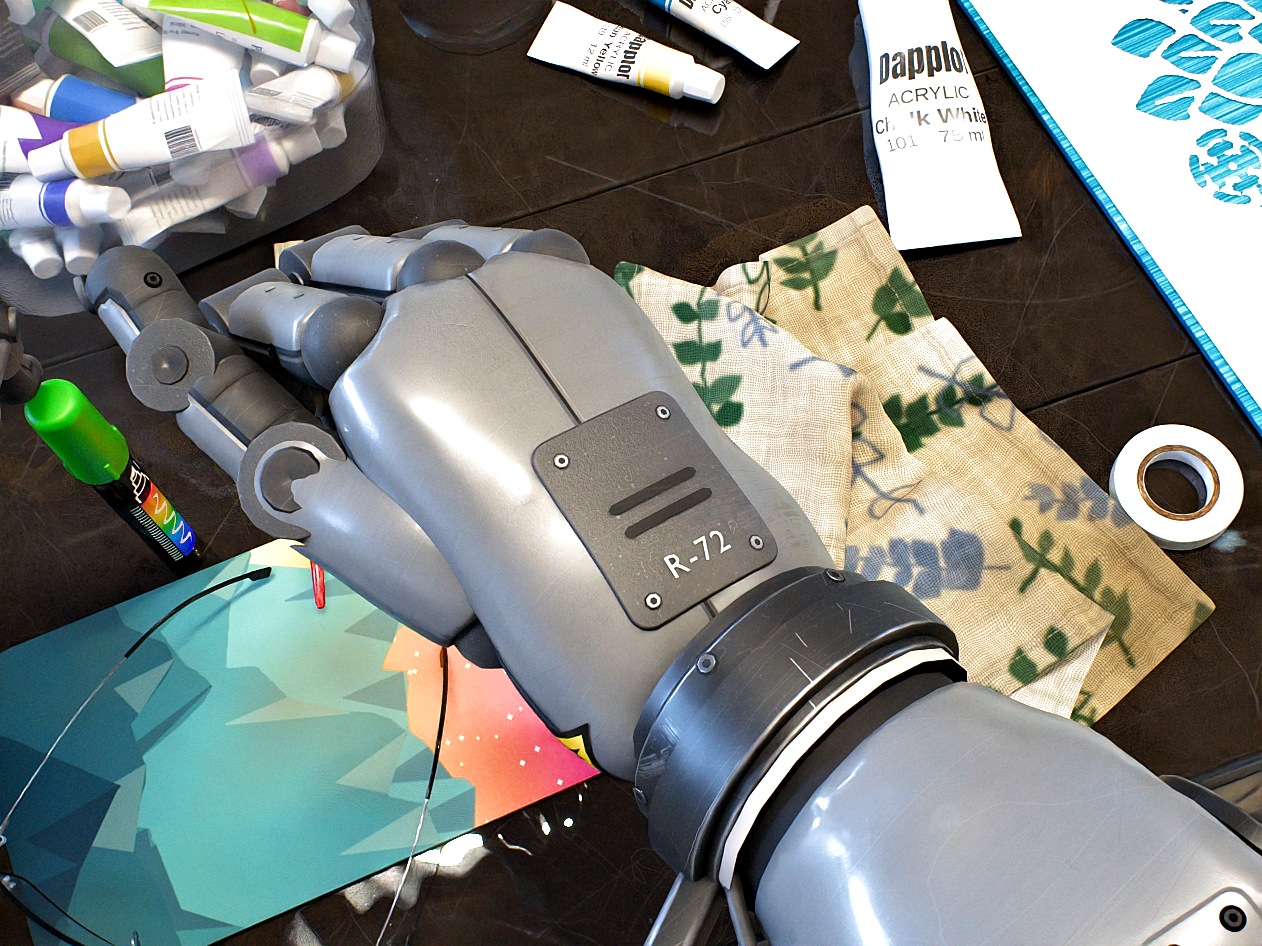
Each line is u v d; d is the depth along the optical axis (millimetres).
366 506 298
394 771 576
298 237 662
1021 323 639
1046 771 248
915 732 258
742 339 605
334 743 581
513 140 677
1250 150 658
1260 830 242
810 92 681
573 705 287
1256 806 1316
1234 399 624
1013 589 581
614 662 284
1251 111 665
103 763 580
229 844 569
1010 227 649
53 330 650
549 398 298
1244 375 621
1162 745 576
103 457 507
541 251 322
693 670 273
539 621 286
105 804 575
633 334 314
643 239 658
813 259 649
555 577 286
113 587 609
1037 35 681
